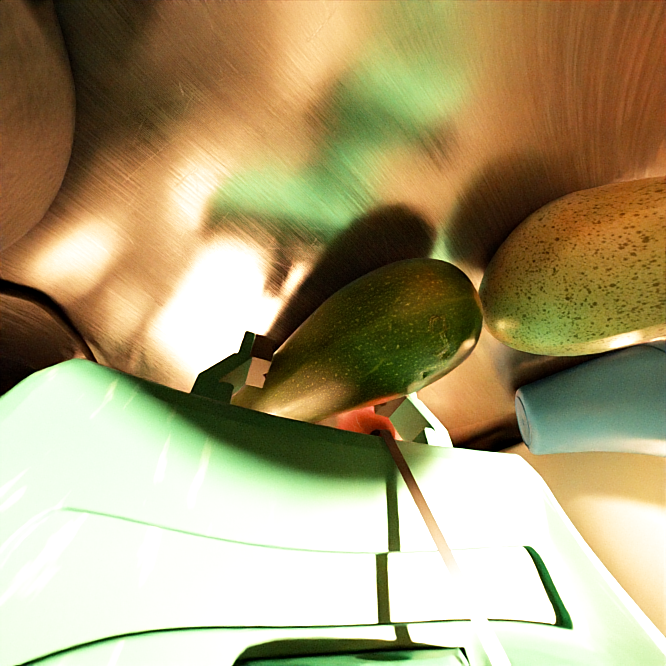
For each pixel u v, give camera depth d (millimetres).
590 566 74
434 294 81
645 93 72
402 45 66
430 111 79
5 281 132
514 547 76
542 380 167
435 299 80
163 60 69
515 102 73
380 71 71
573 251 66
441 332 80
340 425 226
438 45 66
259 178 98
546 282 73
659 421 119
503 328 93
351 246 117
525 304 81
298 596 51
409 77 72
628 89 71
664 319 60
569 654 58
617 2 63
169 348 167
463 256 117
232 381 107
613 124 76
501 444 259
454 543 69
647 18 65
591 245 63
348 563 60
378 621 51
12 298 141
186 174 96
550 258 72
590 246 63
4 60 55
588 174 86
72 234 111
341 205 105
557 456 196
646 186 62
